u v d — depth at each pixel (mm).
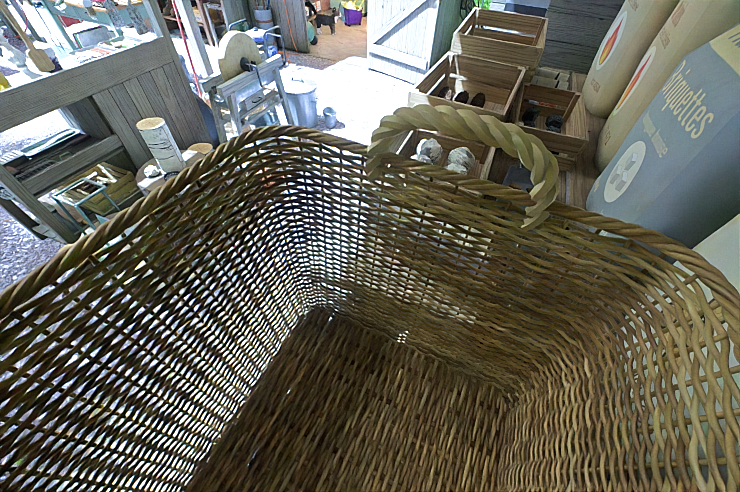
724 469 278
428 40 3559
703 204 437
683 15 607
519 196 247
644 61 731
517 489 321
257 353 405
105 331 223
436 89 977
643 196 498
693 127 430
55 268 186
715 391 179
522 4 1853
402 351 460
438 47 4141
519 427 369
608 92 934
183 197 248
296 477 359
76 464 232
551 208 242
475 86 998
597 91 972
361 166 294
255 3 4053
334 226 363
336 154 297
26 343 186
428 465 373
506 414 412
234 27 4278
